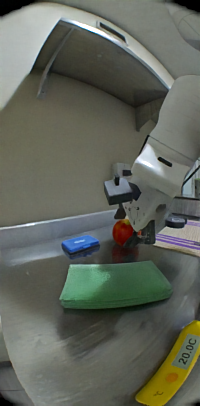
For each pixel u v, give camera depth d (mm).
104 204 507
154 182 139
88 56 217
